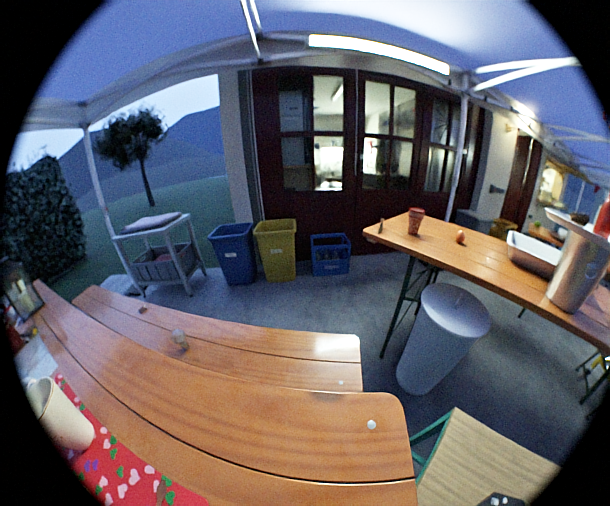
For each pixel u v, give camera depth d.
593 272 0.179
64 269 1.858
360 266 2.007
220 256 1.552
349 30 0.854
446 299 0.632
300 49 0.935
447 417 0.314
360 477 0.138
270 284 1.756
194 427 0.179
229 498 0.109
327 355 0.605
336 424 0.201
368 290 1.634
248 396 0.235
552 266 0.379
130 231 1.196
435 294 0.670
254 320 1.344
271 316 1.384
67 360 0.184
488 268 0.513
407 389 0.804
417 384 0.738
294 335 0.686
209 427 0.184
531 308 0.337
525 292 0.377
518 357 0.793
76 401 0.128
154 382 0.225
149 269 1.370
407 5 0.562
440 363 0.608
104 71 0.555
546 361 0.666
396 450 0.161
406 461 0.146
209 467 0.137
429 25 0.670
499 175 1.750
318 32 0.872
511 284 0.421
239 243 1.513
